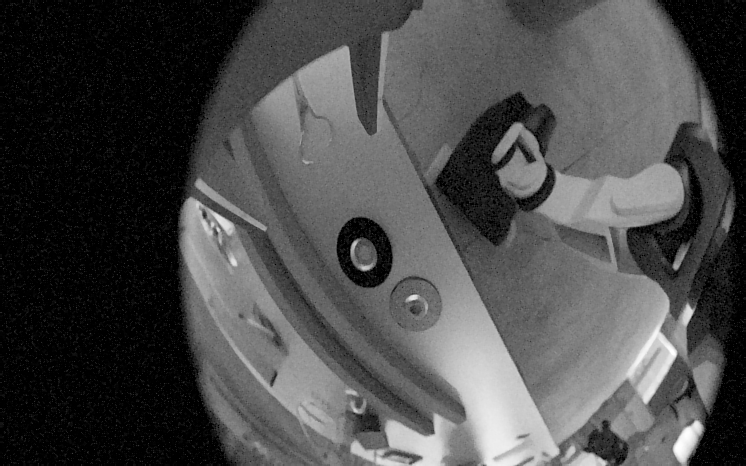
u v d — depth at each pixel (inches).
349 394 14.84
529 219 18.95
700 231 2.85
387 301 11.69
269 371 11.13
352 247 9.62
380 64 2.14
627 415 204.46
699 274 2.91
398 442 21.36
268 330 9.94
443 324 13.35
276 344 10.98
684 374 128.27
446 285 12.14
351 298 11.05
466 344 14.69
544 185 16.19
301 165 7.32
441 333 13.66
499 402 20.62
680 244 4.61
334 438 19.73
